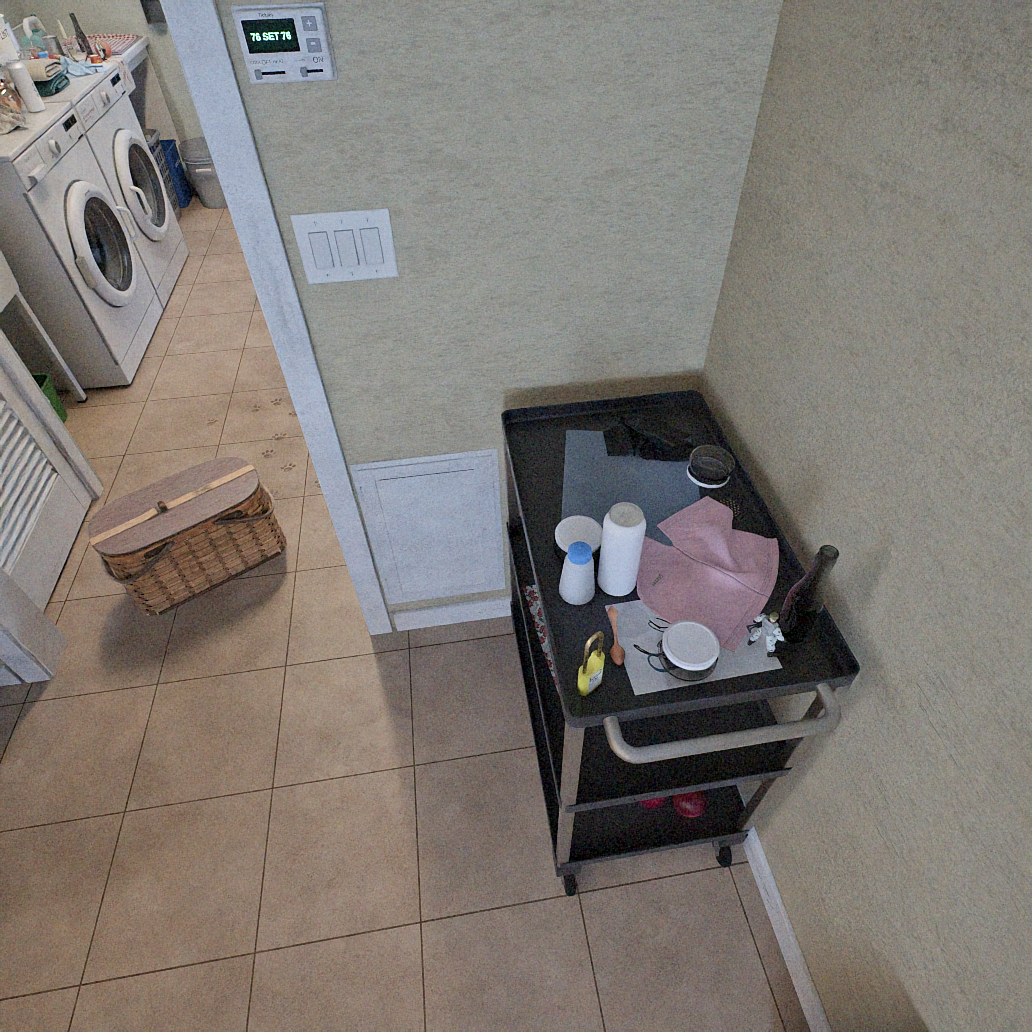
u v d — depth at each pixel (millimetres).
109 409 2894
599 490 1279
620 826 1495
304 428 1459
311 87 1021
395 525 1739
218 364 3133
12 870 1601
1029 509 705
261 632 2073
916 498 876
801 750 1159
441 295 1302
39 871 1599
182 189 4402
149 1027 1386
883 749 1018
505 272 1289
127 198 3163
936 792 909
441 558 1862
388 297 1287
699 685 988
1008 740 772
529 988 1426
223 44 955
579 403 1433
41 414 2210
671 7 1022
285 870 1594
